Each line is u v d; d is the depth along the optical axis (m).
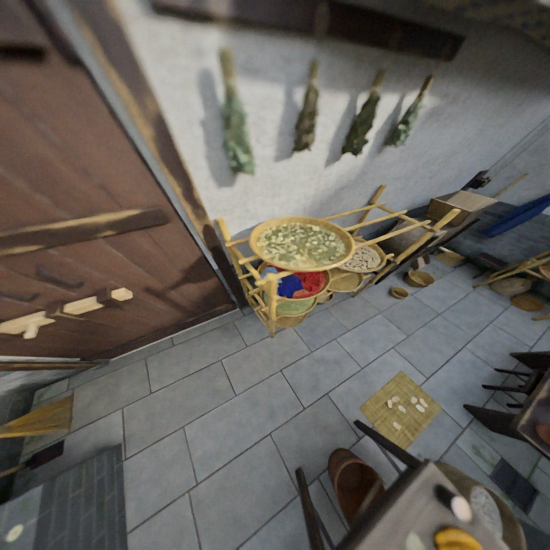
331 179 0.886
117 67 0.340
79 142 0.414
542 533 0.834
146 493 0.981
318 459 1.093
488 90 0.874
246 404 1.276
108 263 0.710
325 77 0.524
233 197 0.716
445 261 2.486
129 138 0.472
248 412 1.245
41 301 0.713
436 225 0.966
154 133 0.440
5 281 0.590
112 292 0.814
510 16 0.532
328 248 0.784
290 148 0.655
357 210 1.082
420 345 1.623
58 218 0.515
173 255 0.831
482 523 0.568
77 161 0.441
